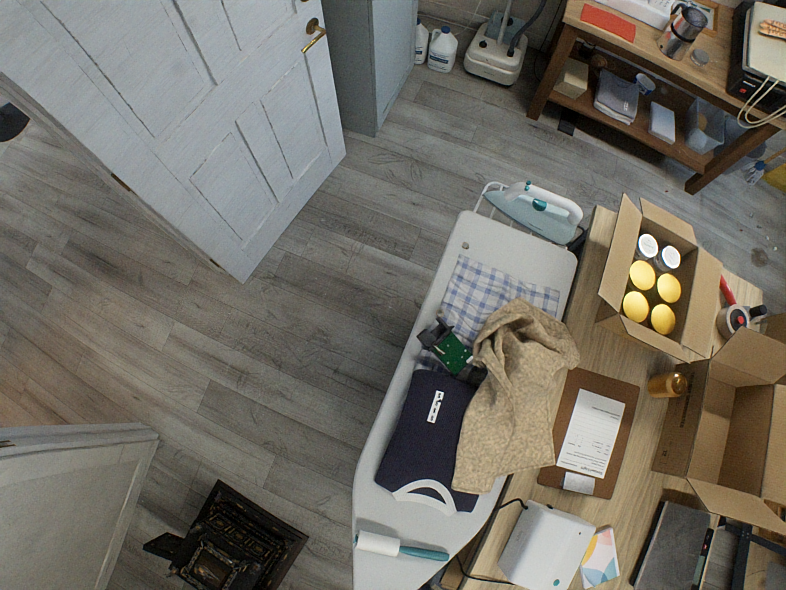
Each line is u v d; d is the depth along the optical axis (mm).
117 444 1514
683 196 2201
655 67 1576
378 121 2125
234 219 1661
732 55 1486
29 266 2099
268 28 1150
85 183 2232
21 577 1140
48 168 2272
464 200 2176
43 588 1257
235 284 2067
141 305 2040
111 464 1515
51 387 1921
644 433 1028
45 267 2097
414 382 1024
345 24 1519
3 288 2065
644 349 1087
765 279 2073
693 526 913
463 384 1026
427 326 1107
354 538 938
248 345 1992
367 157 2240
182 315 2027
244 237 1817
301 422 1904
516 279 1136
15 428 1065
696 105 2126
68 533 1304
